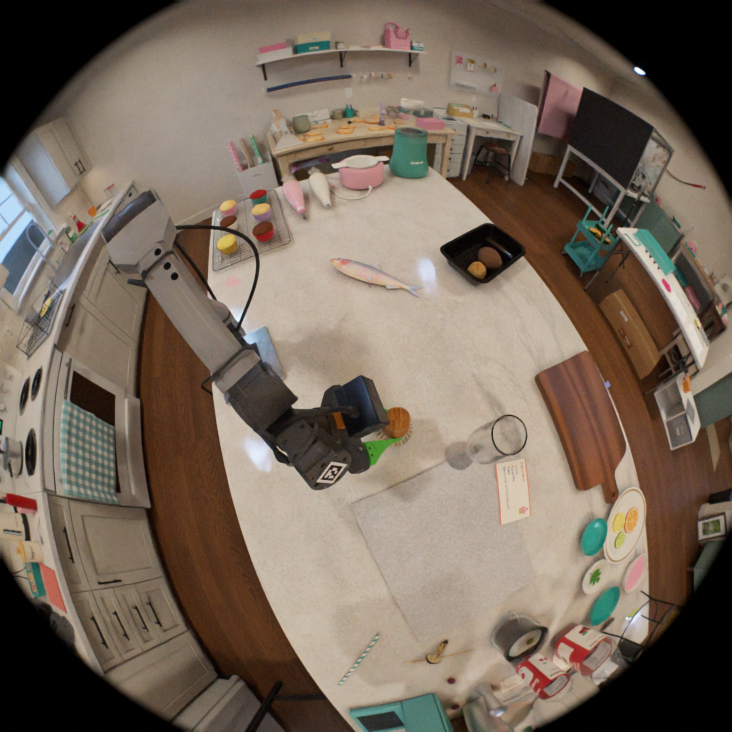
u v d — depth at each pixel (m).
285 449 0.272
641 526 0.324
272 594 0.386
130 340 1.554
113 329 1.356
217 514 1.245
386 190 0.877
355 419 0.330
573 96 1.270
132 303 1.655
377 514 0.454
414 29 0.965
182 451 1.400
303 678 0.748
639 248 1.071
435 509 0.451
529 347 0.585
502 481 0.462
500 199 2.341
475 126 1.817
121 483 1.013
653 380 1.391
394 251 0.727
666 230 1.573
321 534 0.444
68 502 0.571
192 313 0.235
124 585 0.617
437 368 0.575
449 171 2.391
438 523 0.439
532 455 0.480
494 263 0.643
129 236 0.195
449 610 0.354
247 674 0.719
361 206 0.833
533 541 0.400
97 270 1.189
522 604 0.334
